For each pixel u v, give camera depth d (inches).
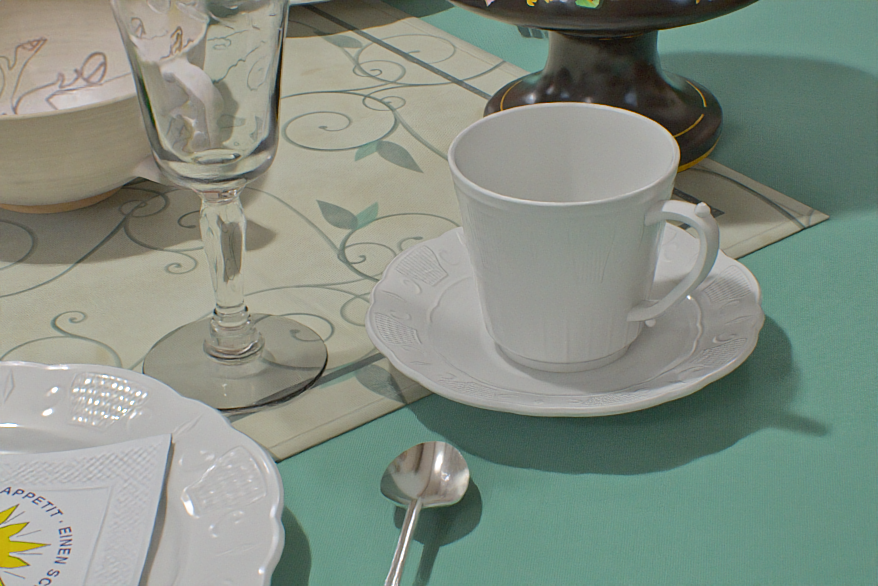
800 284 31.67
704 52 39.29
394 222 33.75
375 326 29.32
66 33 36.84
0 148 32.19
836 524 26.43
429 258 31.17
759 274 31.98
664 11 31.84
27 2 36.60
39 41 36.82
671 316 30.18
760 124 36.52
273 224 33.84
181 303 31.74
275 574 25.94
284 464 28.01
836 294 31.38
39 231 33.91
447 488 27.09
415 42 40.06
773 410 28.72
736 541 26.20
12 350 30.72
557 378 29.06
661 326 30.05
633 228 27.78
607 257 27.86
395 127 36.82
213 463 26.82
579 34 34.14
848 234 32.97
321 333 30.83
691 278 27.82
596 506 26.94
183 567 25.33
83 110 32.13
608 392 28.25
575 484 27.38
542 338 28.68
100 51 36.79
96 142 32.49
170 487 26.72
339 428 28.63
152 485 26.68
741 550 26.03
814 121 36.55
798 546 26.06
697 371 28.20
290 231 33.61
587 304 28.27
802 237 32.94
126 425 27.79
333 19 41.19
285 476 27.77
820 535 26.24
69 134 32.22
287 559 26.20
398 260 30.93
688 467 27.62
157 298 31.89
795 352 30.00
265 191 34.86
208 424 27.43
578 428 28.51
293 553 26.30
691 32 40.13
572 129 29.98
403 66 39.10
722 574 25.63
